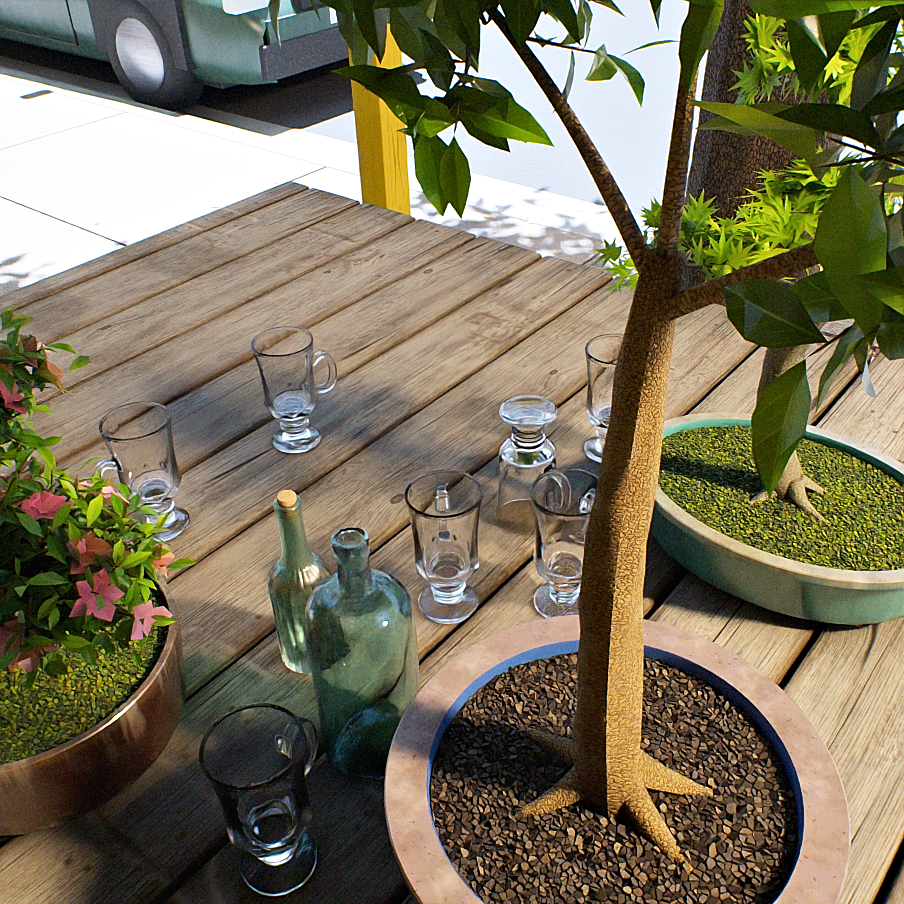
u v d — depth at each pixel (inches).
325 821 31.63
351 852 30.71
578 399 51.91
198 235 71.42
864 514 38.56
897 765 32.79
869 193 9.78
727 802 22.42
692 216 36.48
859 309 10.15
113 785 31.26
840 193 10.04
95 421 51.40
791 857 21.21
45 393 53.84
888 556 36.53
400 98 14.67
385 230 71.28
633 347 15.86
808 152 9.77
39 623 24.08
